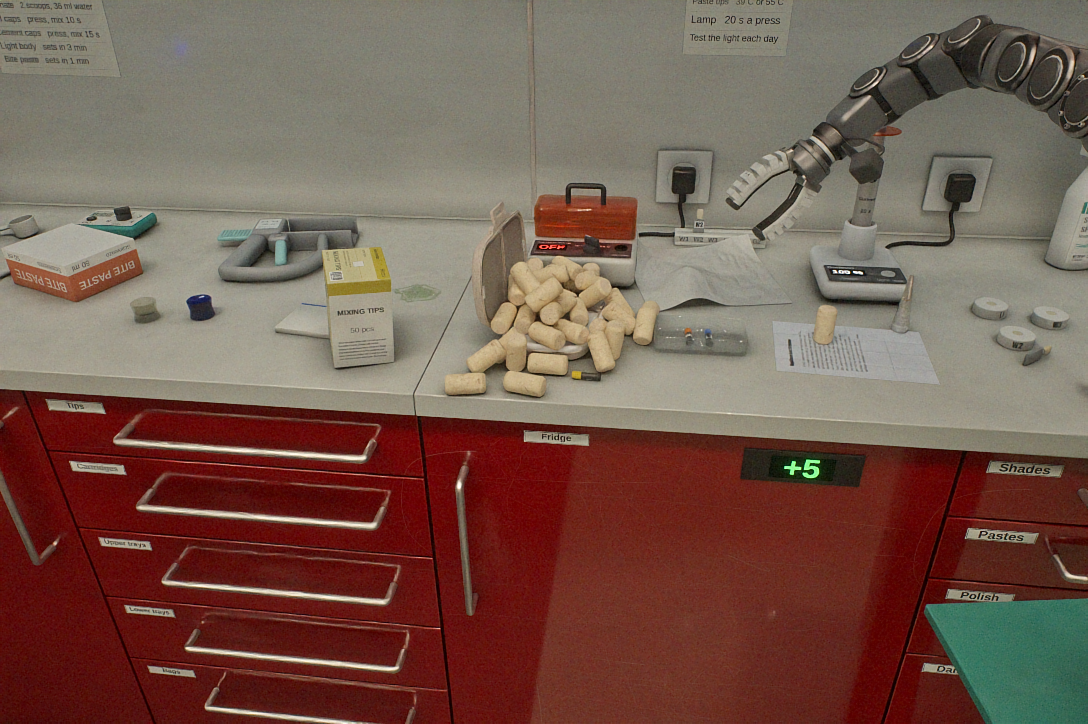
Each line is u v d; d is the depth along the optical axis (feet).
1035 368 3.131
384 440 3.215
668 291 3.680
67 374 3.204
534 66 4.115
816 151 2.918
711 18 3.897
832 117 2.944
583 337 3.161
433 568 3.535
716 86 4.050
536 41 4.053
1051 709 2.176
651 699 3.778
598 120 4.208
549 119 4.238
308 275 3.957
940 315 3.514
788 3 3.822
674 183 4.211
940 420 2.844
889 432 2.855
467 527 3.389
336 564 3.600
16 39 4.390
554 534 3.346
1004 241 4.201
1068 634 2.388
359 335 3.130
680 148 4.226
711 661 3.601
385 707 4.065
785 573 3.291
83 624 4.044
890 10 3.783
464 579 3.375
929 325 3.438
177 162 4.631
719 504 3.159
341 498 3.399
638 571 3.389
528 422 3.034
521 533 3.367
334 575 3.636
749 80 4.016
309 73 4.280
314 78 4.289
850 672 3.524
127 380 3.180
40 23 4.329
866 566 3.219
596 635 3.612
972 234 4.253
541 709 3.917
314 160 4.518
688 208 4.380
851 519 3.113
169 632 3.989
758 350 3.278
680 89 4.079
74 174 4.753
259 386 3.111
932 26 3.794
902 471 2.975
